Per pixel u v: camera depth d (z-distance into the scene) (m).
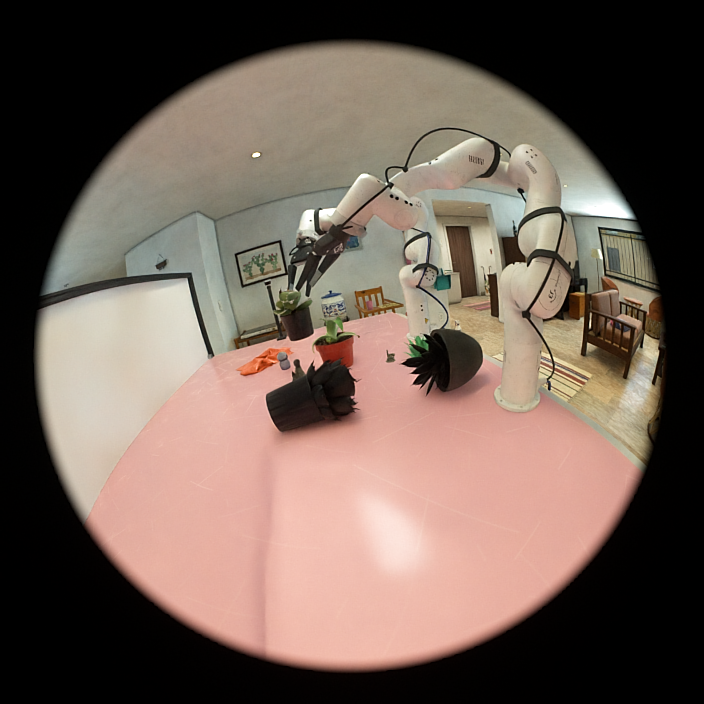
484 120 0.808
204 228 2.086
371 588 0.186
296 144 1.250
